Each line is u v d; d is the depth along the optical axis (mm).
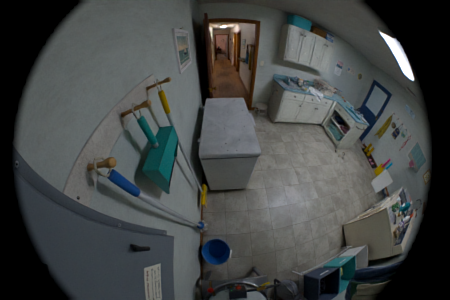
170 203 610
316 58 1435
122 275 113
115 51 176
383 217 428
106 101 206
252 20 1238
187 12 638
